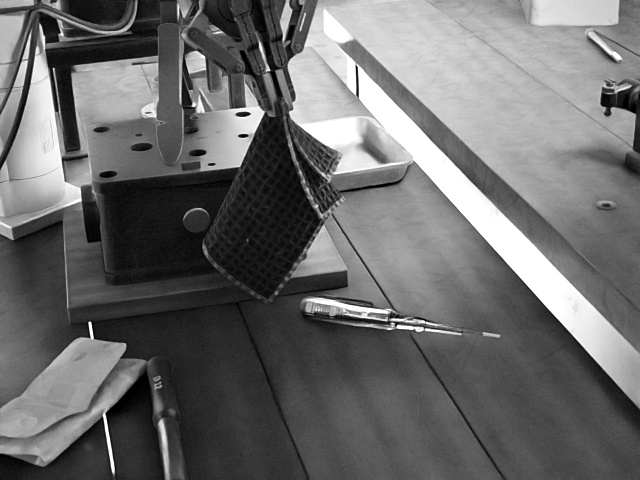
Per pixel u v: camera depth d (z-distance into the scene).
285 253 1.053
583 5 1.669
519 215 1.154
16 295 1.118
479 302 1.075
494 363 0.980
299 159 0.979
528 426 0.897
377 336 1.026
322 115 1.547
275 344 1.020
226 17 0.953
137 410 0.935
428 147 1.513
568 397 0.931
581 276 1.033
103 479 0.855
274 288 1.066
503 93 1.424
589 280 1.018
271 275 1.060
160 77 1.070
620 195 1.138
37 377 0.961
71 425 0.896
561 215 1.102
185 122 1.174
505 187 1.179
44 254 1.197
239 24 0.951
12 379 0.983
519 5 1.793
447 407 0.924
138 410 0.935
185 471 0.838
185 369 0.988
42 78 1.213
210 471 0.859
